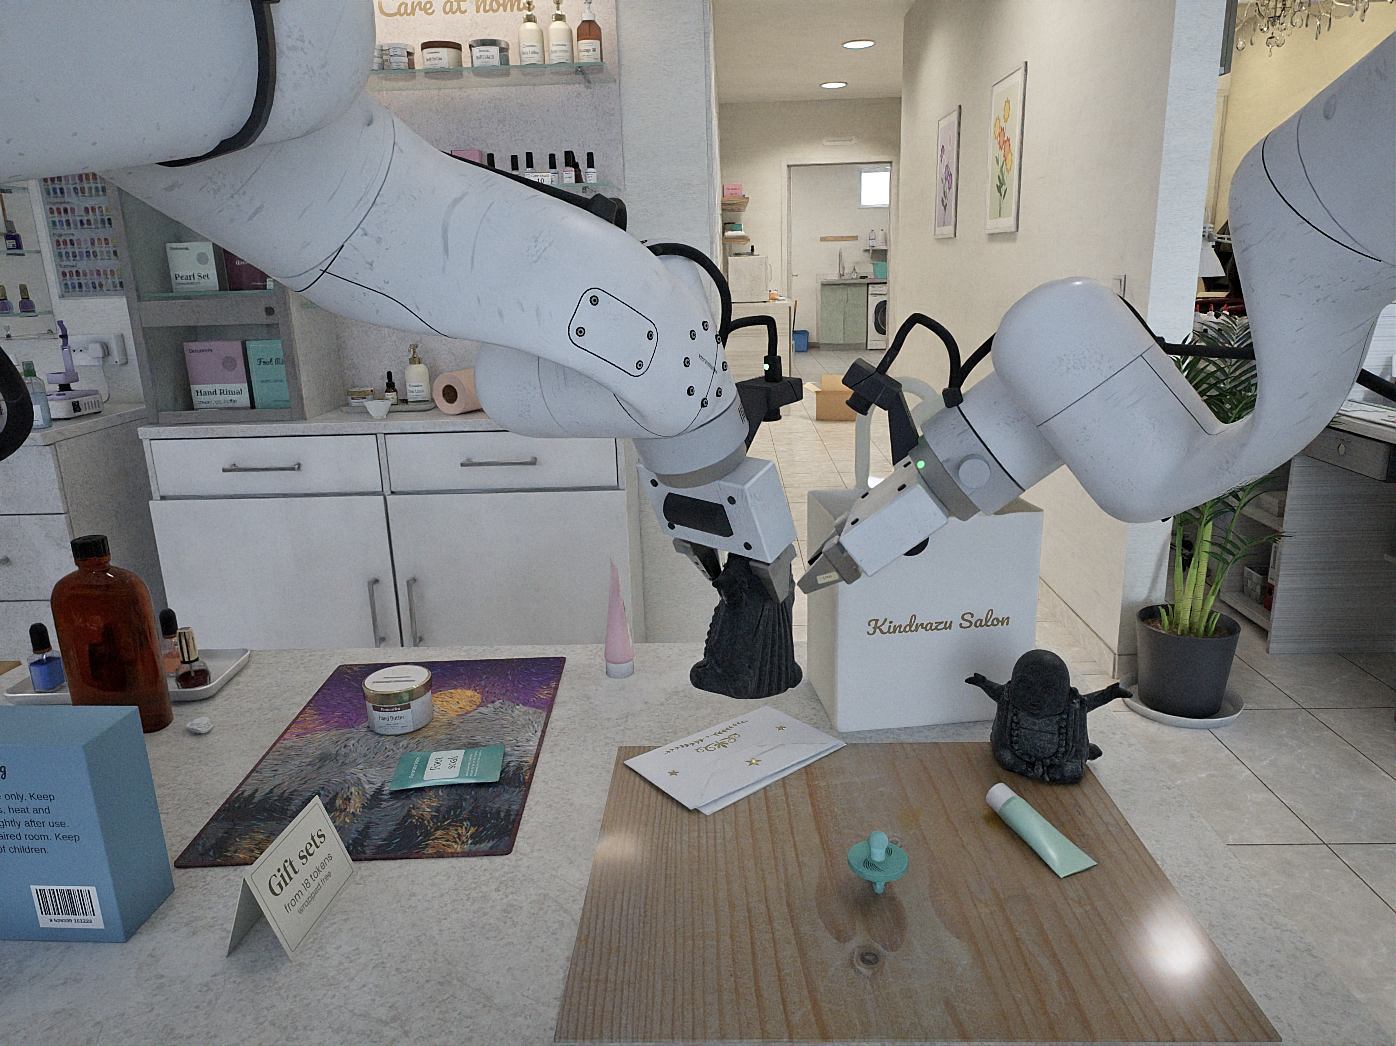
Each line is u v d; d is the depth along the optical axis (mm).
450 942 676
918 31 5291
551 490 2350
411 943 676
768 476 604
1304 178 351
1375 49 339
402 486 2332
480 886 736
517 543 2342
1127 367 483
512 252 397
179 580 2394
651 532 2672
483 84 2368
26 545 2248
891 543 596
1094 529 2873
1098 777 860
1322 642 2859
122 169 318
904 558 915
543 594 2375
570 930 684
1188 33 2303
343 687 1088
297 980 644
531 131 2393
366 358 2555
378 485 2333
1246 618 3155
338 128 346
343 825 818
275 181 336
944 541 915
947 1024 588
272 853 677
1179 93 2338
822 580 633
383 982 640
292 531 2351
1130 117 2556
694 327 468
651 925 683
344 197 354
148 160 249
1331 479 2730
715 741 931
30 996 637
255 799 862
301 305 2303
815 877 730
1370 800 2112
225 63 250
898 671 945
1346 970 1623
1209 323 3895
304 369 2342
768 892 715
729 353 7340
